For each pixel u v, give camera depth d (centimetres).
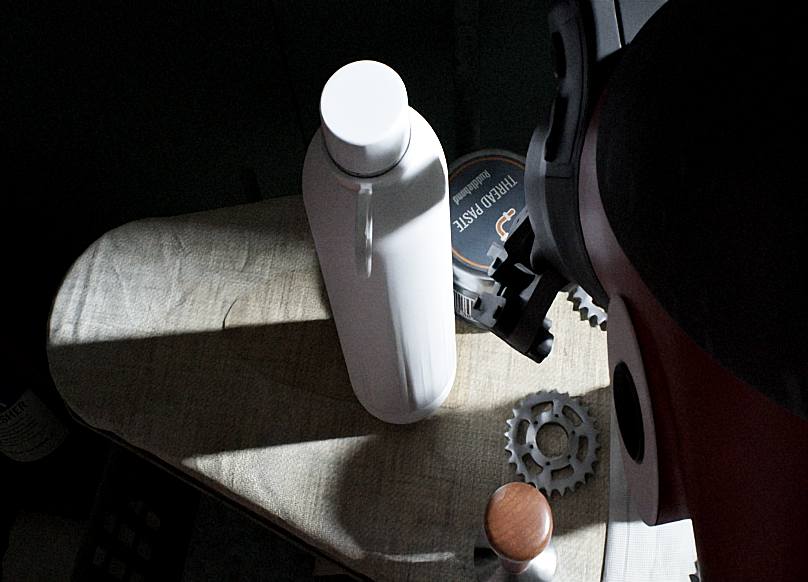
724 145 15.2
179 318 75.8
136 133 117.6
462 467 69.1
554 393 70.5
